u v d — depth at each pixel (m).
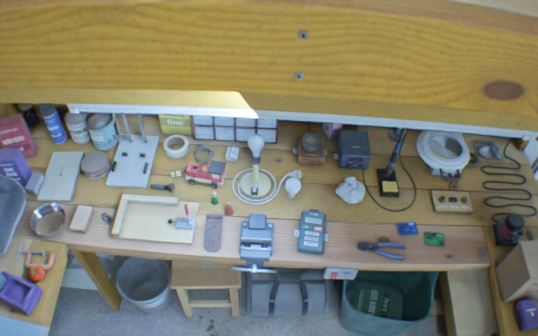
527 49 0.321
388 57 0.341
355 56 0.342
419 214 1.738
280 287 2.238
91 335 2.229
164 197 1.692
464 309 2.014
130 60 0.351
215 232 1.640
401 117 1.043
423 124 1.058
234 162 1.869
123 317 2.314
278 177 1.829
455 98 0.369
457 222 1.718
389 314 2.271
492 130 1.059
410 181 1.844
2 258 1.514
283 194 1.775
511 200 1.798
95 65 0.355
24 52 0.342
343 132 1.888
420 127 1.071
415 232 1.675
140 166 1.816
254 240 1.523
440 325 2.352
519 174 1.897
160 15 0.318
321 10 0.311
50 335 2.200
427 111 1.023
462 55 0.333
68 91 1.008
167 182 1.787
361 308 2.290
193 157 1.877
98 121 1.822
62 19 0.318
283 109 1.040
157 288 2.433
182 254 1.589
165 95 1.016
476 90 0.360
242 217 1.699
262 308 2.224
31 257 1.529
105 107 1.050
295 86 0.369
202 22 0.322
